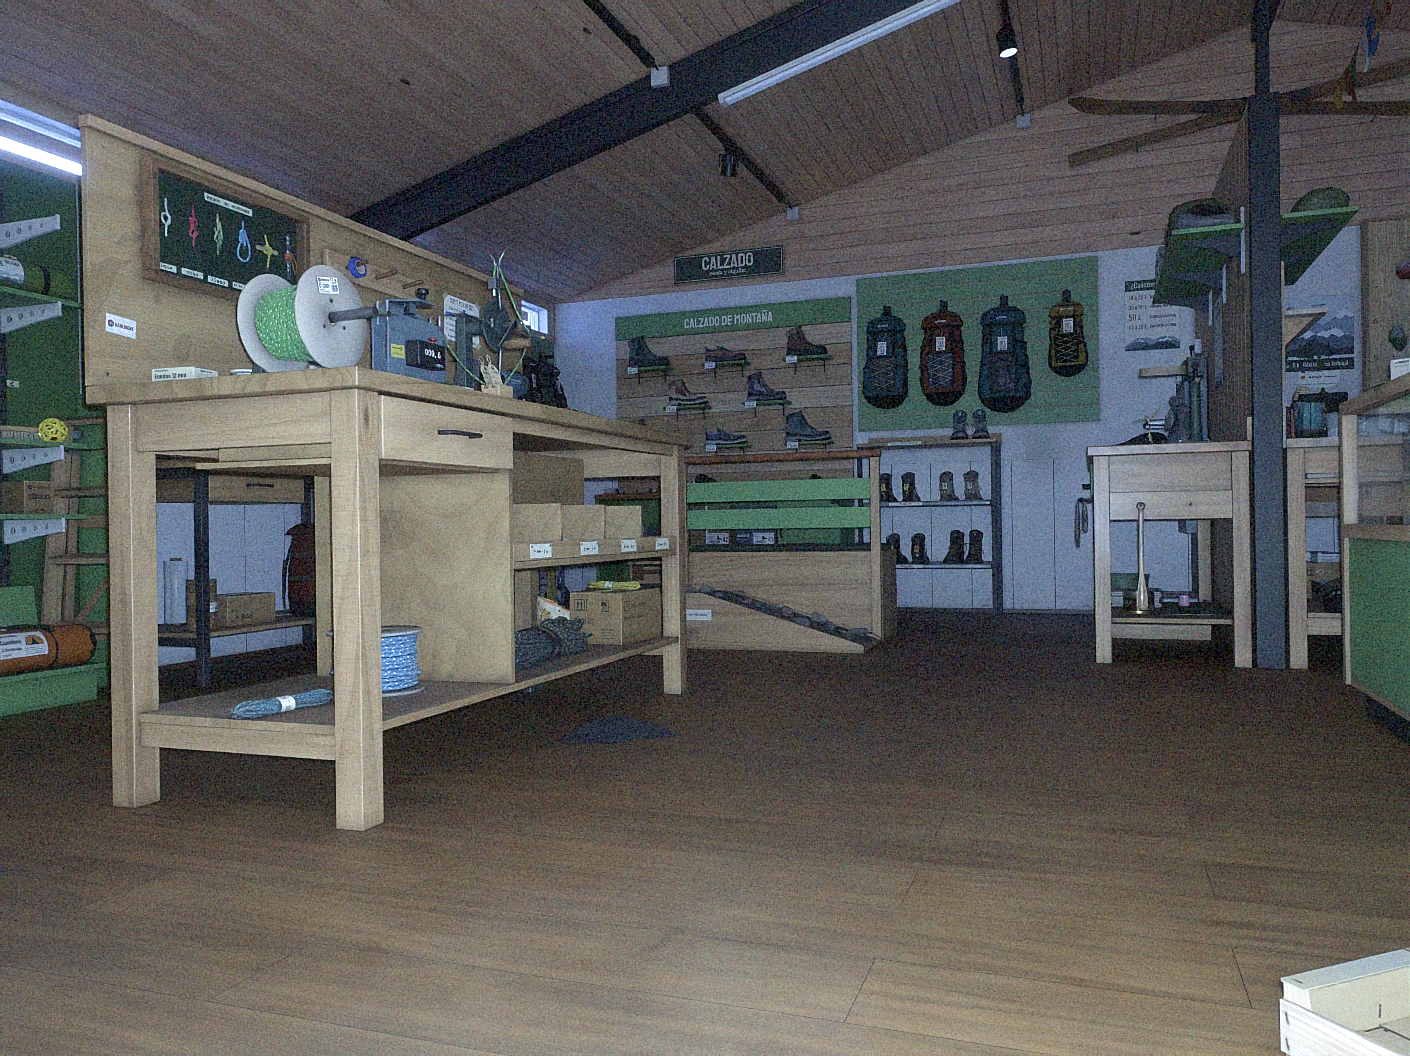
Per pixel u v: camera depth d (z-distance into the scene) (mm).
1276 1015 1234
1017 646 4834
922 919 1542
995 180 6566
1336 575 4659
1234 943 1442
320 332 2162
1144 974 1348
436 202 5275
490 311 2891
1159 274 5114
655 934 1500
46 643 3494
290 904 1644
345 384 2003
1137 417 6292
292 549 4579
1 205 3742
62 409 3964
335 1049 1185
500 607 2584
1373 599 2834
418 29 4098
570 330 7591
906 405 6743
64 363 3974
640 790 2312
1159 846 1869
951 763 2526
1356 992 1185
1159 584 6255
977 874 1734
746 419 7113
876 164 6661
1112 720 3036
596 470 3744
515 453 3285
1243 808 2106
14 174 3804
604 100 4945
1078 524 4441
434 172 5247
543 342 7438
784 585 5234
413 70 4355
